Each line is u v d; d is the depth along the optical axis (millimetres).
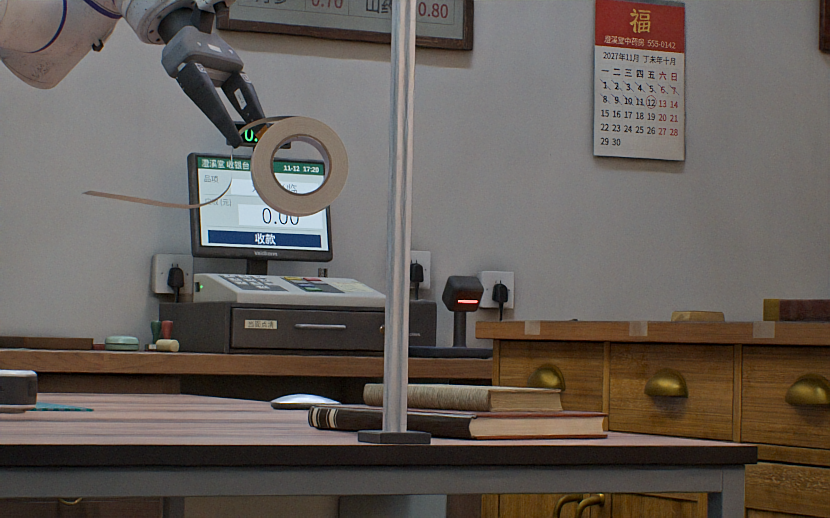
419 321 5216
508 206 5622
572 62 5712
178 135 5250
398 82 2496
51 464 2288
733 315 5903
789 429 3030
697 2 5878
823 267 6031
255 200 5150
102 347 4973
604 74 5738
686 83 5858
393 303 2487
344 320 4887
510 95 5632
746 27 5943
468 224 5573
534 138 5659
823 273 6031
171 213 5238
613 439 2726
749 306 5926
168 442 2384
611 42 5752
